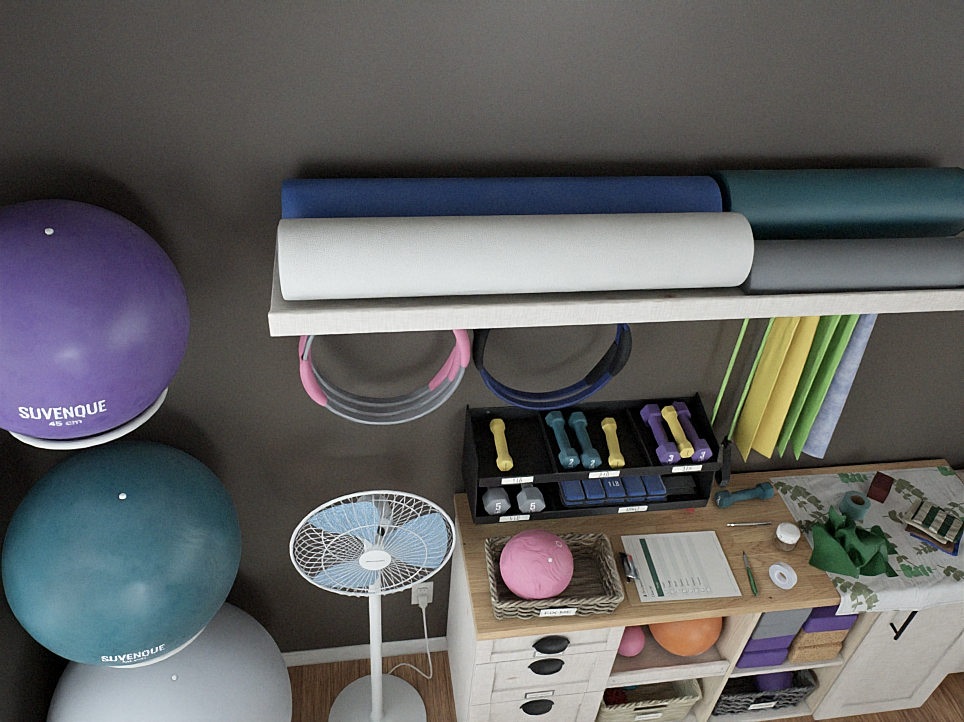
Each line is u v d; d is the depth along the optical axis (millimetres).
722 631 2430
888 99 1760
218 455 2131
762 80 1686
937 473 2548
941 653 2529
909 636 2422
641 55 1612
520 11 1522
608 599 2000
